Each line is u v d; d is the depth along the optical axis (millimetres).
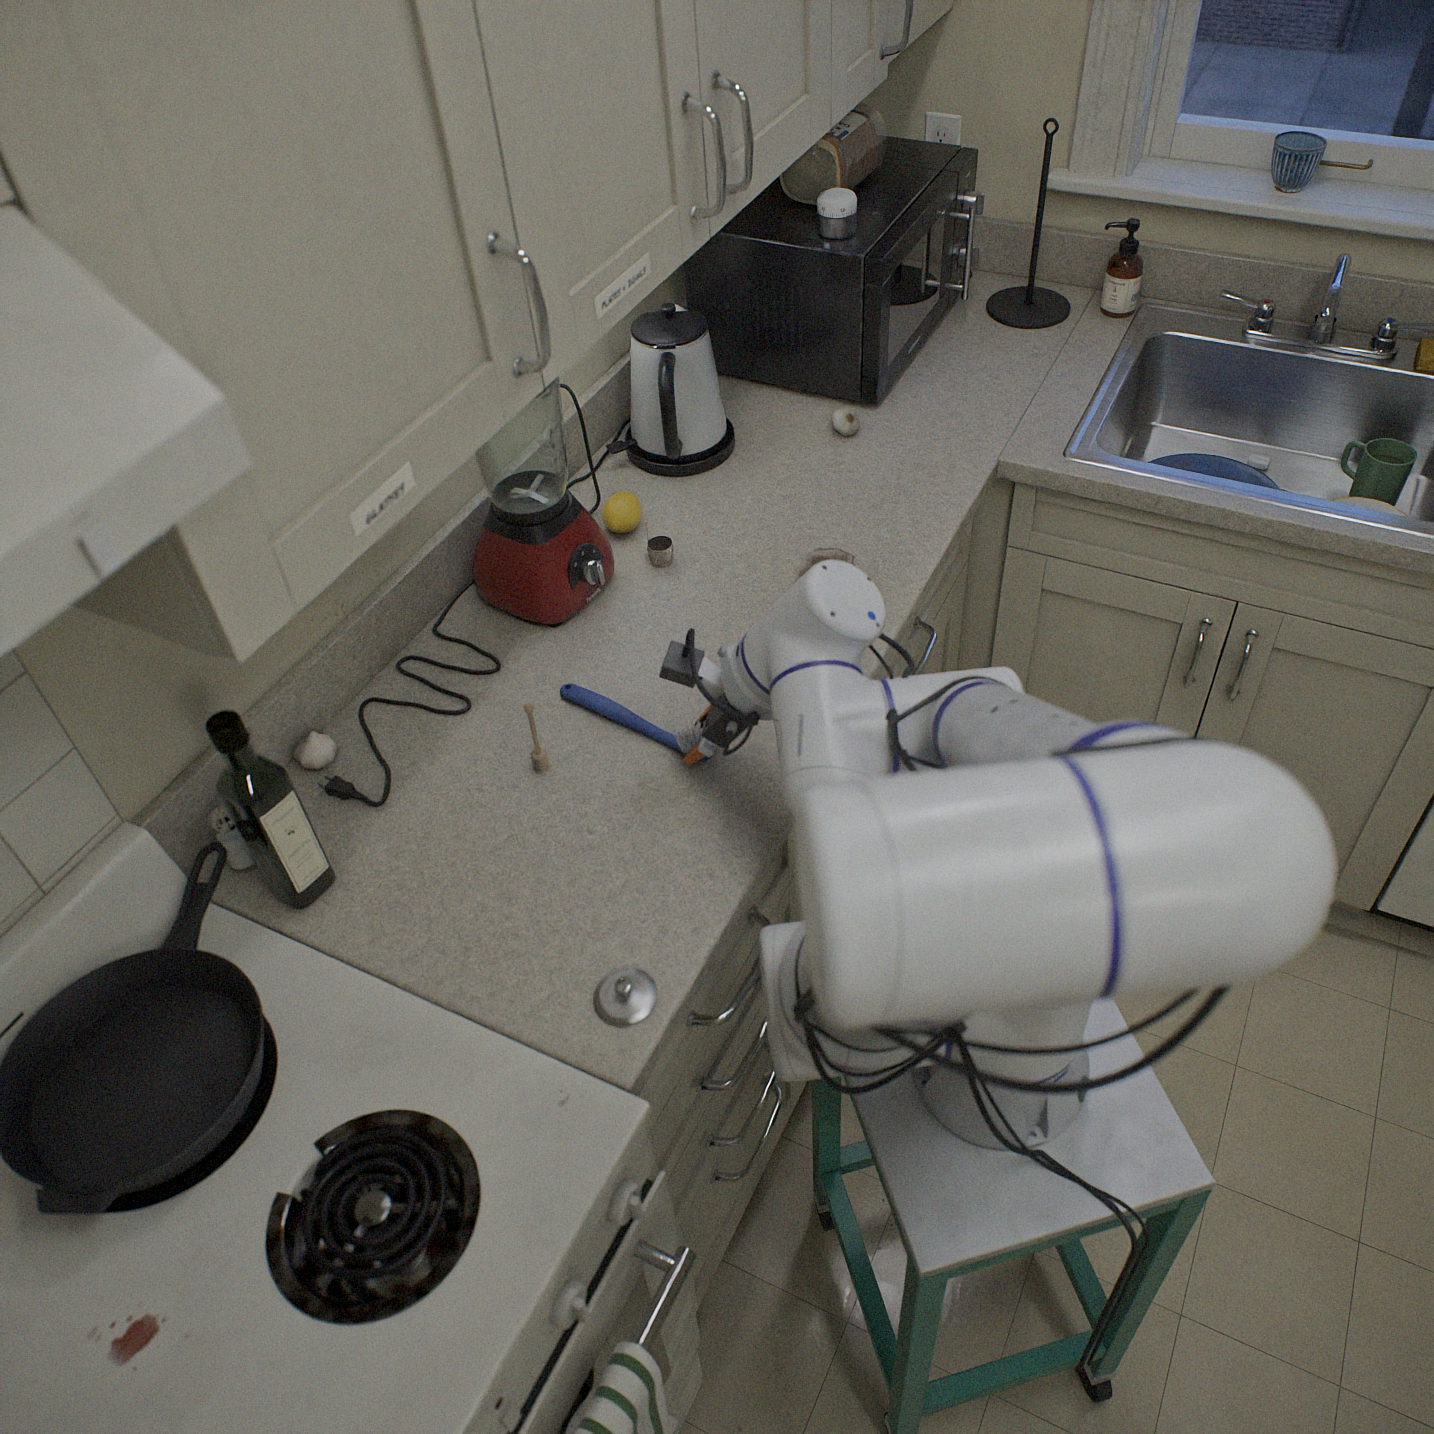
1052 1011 1158
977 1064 1255
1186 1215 1334
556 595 1652
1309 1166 2014
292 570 1003
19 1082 1187
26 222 711
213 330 873
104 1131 1170
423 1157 1179
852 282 1901
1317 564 1831
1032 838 613
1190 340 2169
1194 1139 2057
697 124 1392
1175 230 2193
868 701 1199
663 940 1315
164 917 1339
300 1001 1285
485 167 1079
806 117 1649
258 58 842
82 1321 1065
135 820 1346
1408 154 2041
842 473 1921
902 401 2063
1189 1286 1891
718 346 2100
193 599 942
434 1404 1003
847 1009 621
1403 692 1909
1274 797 625
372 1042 1246
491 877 1388
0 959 1205
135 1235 1117
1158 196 2124
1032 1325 1864
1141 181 2145
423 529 1676
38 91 704
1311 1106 2087
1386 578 1787
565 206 1218
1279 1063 2146
